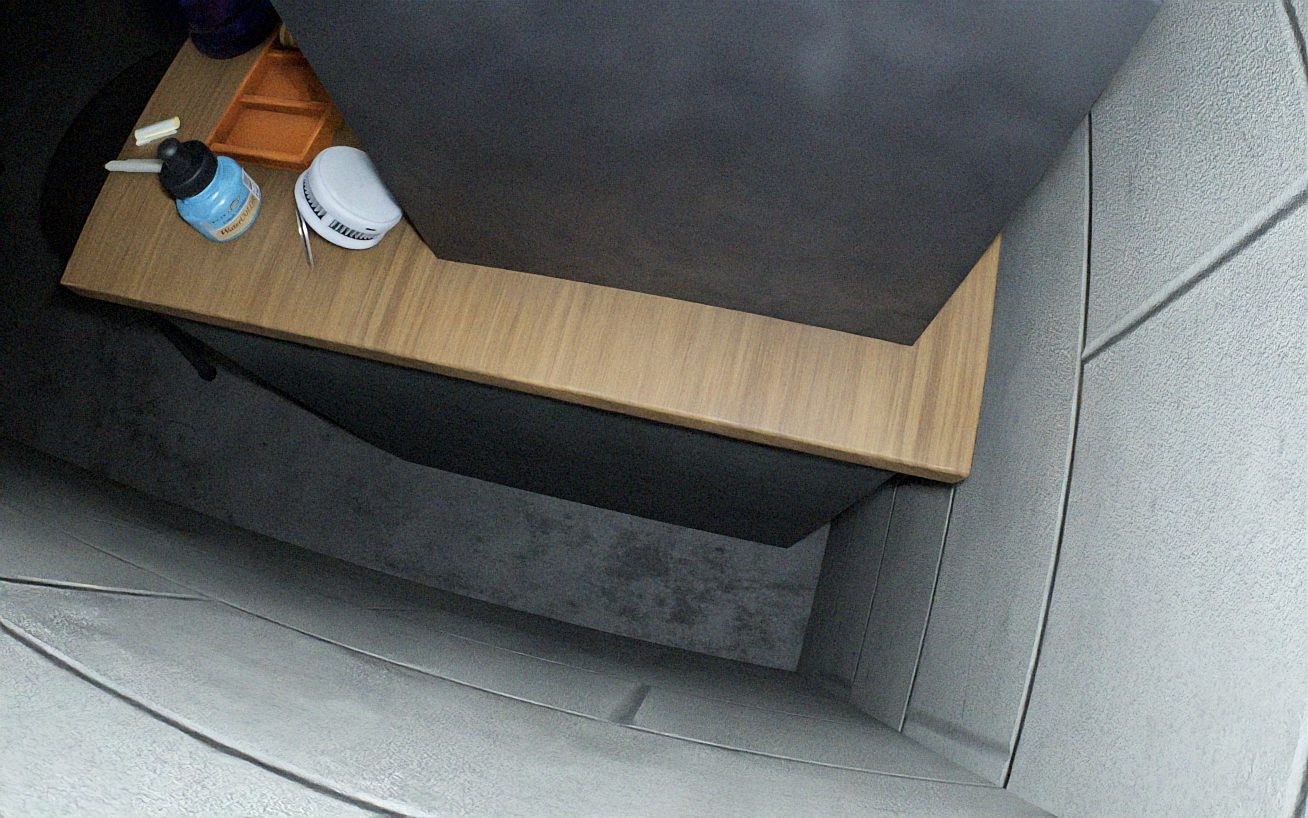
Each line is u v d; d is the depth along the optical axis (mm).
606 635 1043
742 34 225
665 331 452
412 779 175
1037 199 505
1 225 1312
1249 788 166
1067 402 392
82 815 84
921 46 212
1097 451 342
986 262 464
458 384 562
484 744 236
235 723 168
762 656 1131
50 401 1213
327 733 191
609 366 447
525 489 1167
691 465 669
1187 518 249
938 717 462
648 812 201
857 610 812
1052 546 368
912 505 693
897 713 554
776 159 293
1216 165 262
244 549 732
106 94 798
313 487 1182
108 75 1402
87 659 163
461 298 456
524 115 293
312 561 895
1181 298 284
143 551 424
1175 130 302
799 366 447
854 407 442
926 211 305
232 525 1111
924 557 607
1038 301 470
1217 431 241
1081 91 210
